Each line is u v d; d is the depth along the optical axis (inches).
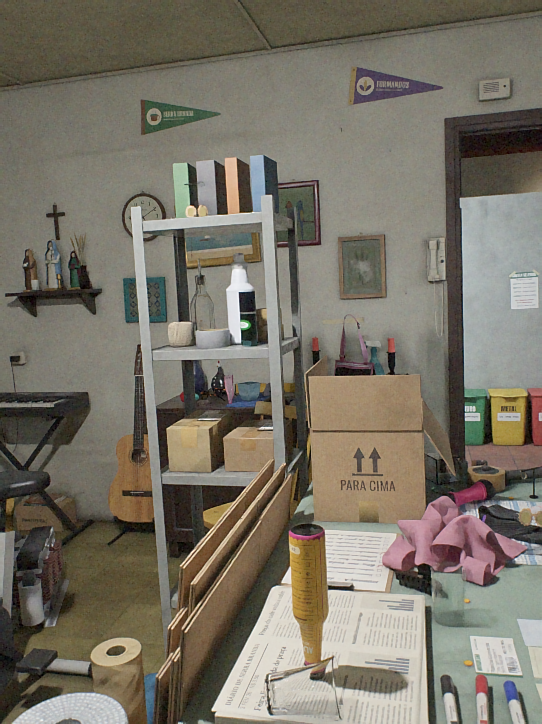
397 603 46.04
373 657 39.66
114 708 48.43
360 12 114.78
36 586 102.70
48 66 133.84
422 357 131.43
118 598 115.16
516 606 46.48
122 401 148.77
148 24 115.18
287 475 69.86
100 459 152.12
